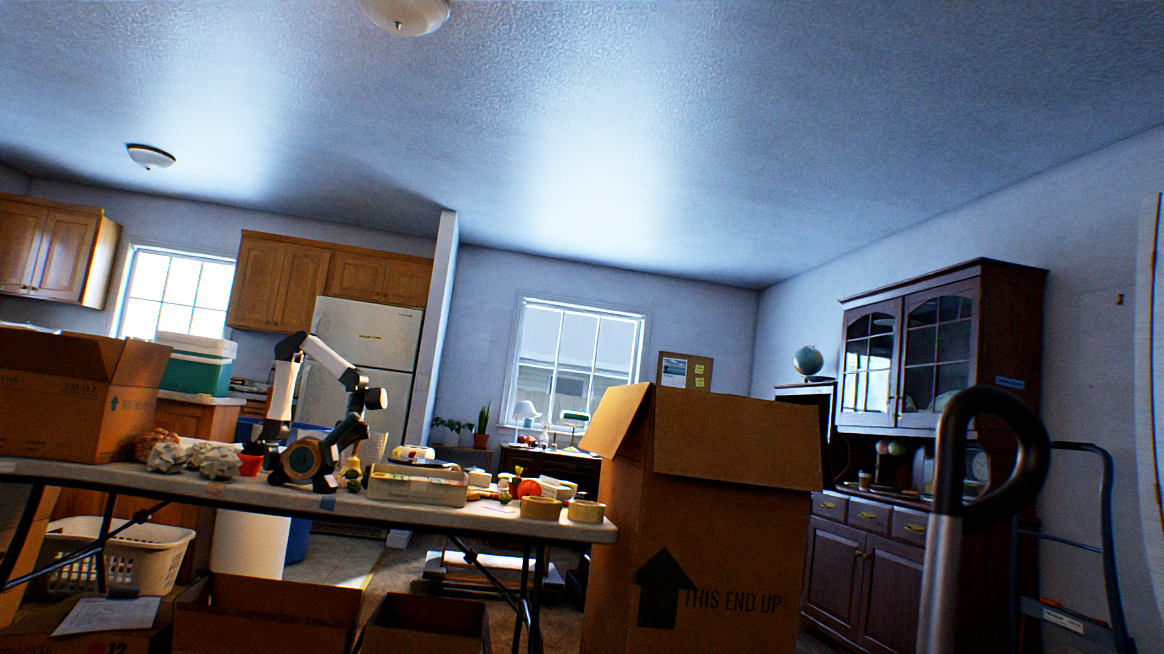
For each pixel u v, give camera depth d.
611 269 5.690
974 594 2.530
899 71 2.272
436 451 5.240
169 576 2.725
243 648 1.820
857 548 3.144
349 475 2.045
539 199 4.162
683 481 1.867
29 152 4.534
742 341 5.773
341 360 2.068
